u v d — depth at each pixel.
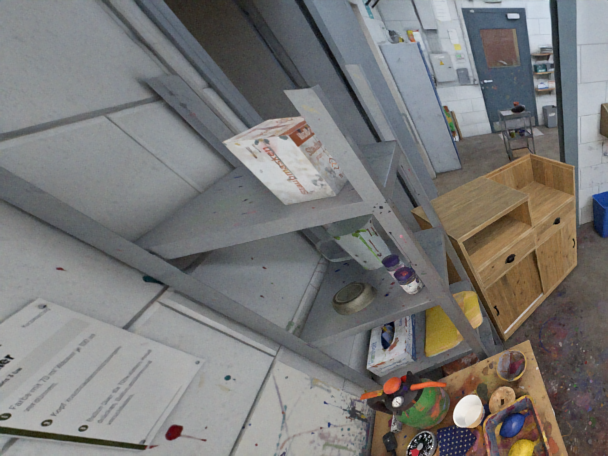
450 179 3.996
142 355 0.390
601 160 2.537
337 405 0.714
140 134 0.482
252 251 0.624
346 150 0.435
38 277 0.328
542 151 4.816
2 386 0.282
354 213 0.504
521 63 5.122
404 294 0.757
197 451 0.417
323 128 0.405
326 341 0.663
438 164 4.099
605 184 2.758
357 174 0.463
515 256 1.591
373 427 0.834
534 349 1.850
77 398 0.324
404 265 0.788
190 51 0.624
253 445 0.490
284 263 0.704
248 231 0.447
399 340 0.924
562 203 1.832
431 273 0.672
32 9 0.399
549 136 5.472
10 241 0.317
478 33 4.548
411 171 0.854
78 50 0.436
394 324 1.014
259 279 0.618
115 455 0.340
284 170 0.459
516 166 1.875
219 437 0.450
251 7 1.222
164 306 0.437
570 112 2.085
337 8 1.647
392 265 0.748
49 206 0.334
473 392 0.891
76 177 0.387
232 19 1.193
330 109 0.407
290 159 0.452
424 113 3.600
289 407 0.581
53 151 0.373
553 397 1.607
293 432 0.572
